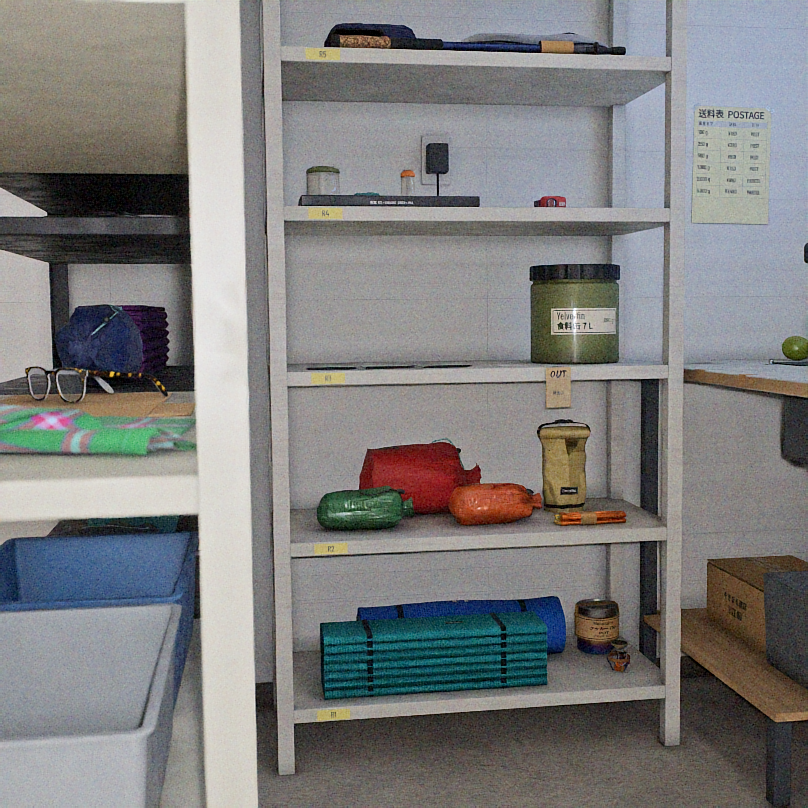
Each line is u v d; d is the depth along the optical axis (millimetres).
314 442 2600
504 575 2701
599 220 2244
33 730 1166
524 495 2375
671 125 2250
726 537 2786
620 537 2307
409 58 2157
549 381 2251
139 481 749
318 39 2526
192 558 1416
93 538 1568
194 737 1186
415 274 2606
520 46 2217
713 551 2784
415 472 2452
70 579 1565
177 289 2521
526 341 2662
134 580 1577
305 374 2175
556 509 2504
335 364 2481
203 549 756
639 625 2729
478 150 2606
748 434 2773
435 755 2323
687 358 2731
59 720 1170
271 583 2565
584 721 2508
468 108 2594
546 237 2649
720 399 2753
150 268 2508
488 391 2657
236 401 752
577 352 2362
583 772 2229
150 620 1182
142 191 2016
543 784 2174
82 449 866
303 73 2231
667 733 2358
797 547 2820
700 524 2772
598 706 2603
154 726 836
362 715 2250
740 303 2741
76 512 744
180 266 2518
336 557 2631
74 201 2175
